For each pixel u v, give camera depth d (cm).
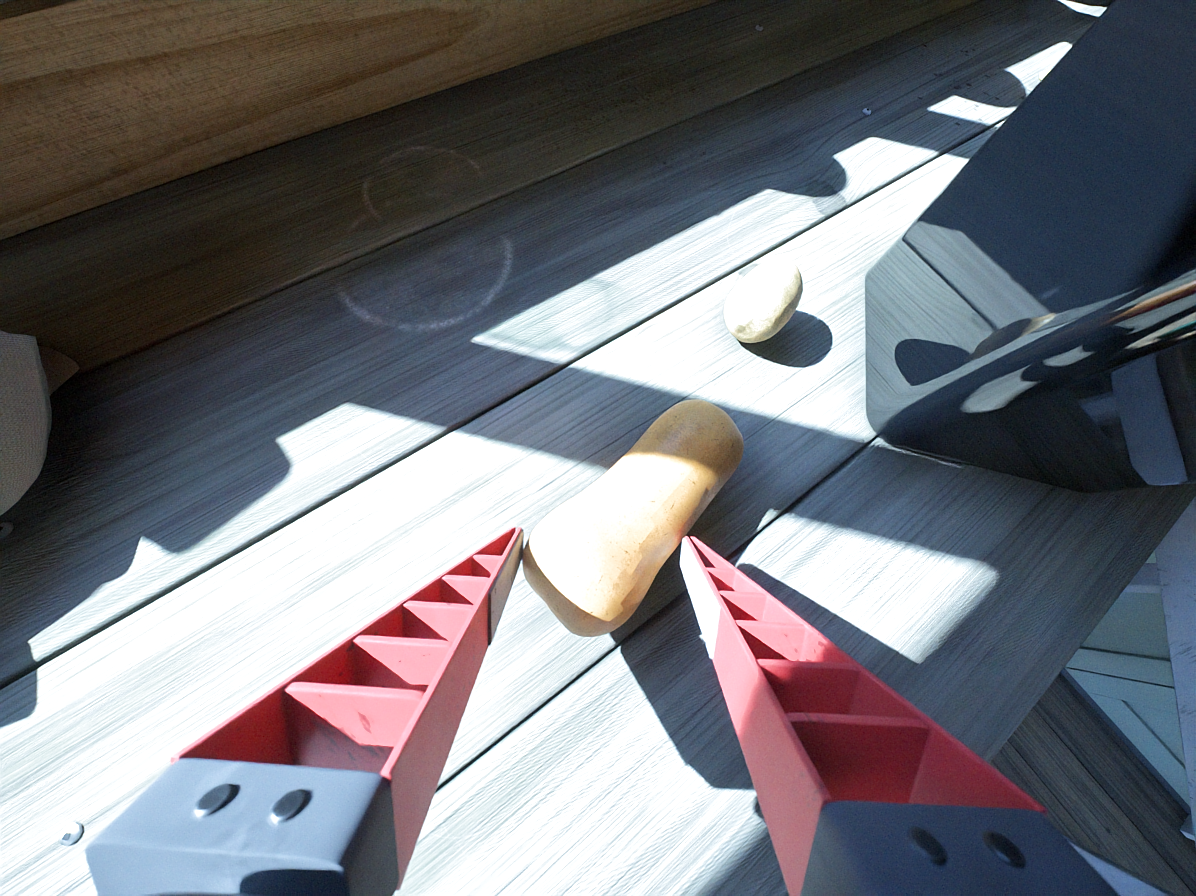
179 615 18.5
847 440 24.0
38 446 18.4
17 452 17.7
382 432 22.3
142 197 27.0
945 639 20.4
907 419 21.7
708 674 19.1
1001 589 21.4
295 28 25.2
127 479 20.5
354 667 9.9
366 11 26.4
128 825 5.6
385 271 26.1
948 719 19.1
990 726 19.1
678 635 19.6
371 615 19.1
